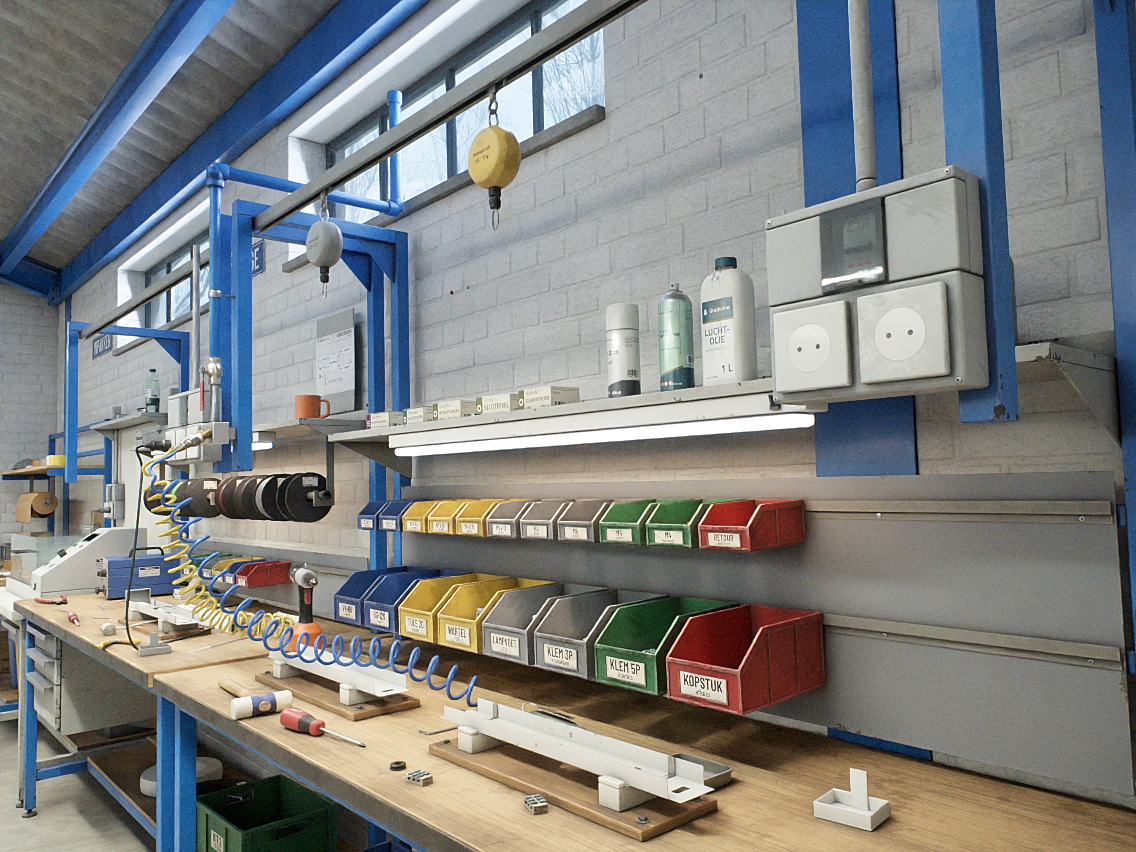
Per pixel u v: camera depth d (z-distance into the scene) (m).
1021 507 1.194
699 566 1.639
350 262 2.626
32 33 3.548
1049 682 1.169
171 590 3.680
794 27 1.598
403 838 1.268
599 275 1.985
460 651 2.293
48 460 5.173
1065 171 1.241
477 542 2.196
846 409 1.492
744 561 1.560
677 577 1.681
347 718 1.655
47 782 3.978
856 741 1.464
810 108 1.561
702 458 1.742
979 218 0.783
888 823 1.100
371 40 2.794
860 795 1.142
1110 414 1.099
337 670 1.776
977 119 0.793
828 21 1.536
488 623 1.759
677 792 1.186
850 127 1.498
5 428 6.383
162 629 2.632
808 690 1.389
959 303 0.750
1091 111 1.216
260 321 3.544
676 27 1.820
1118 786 1.104
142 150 4.317
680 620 1.447
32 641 3.605
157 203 4.443
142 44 3.303
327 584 2.841
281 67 3.247
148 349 4.759
